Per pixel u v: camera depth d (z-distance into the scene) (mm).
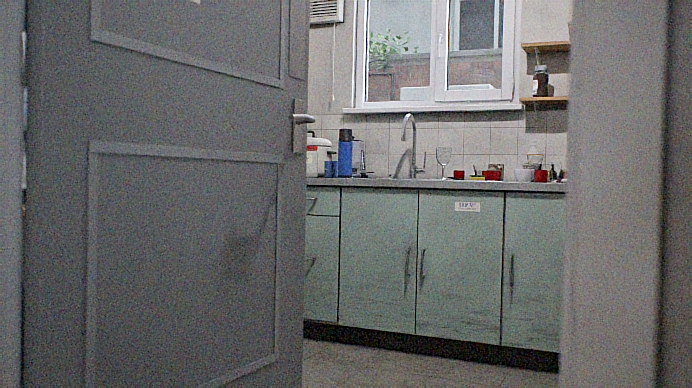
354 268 3287
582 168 583
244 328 1629
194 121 1433
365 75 4002
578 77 596
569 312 601
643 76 562
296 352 1866
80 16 1147
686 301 562
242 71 1585
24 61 1094
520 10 3587
